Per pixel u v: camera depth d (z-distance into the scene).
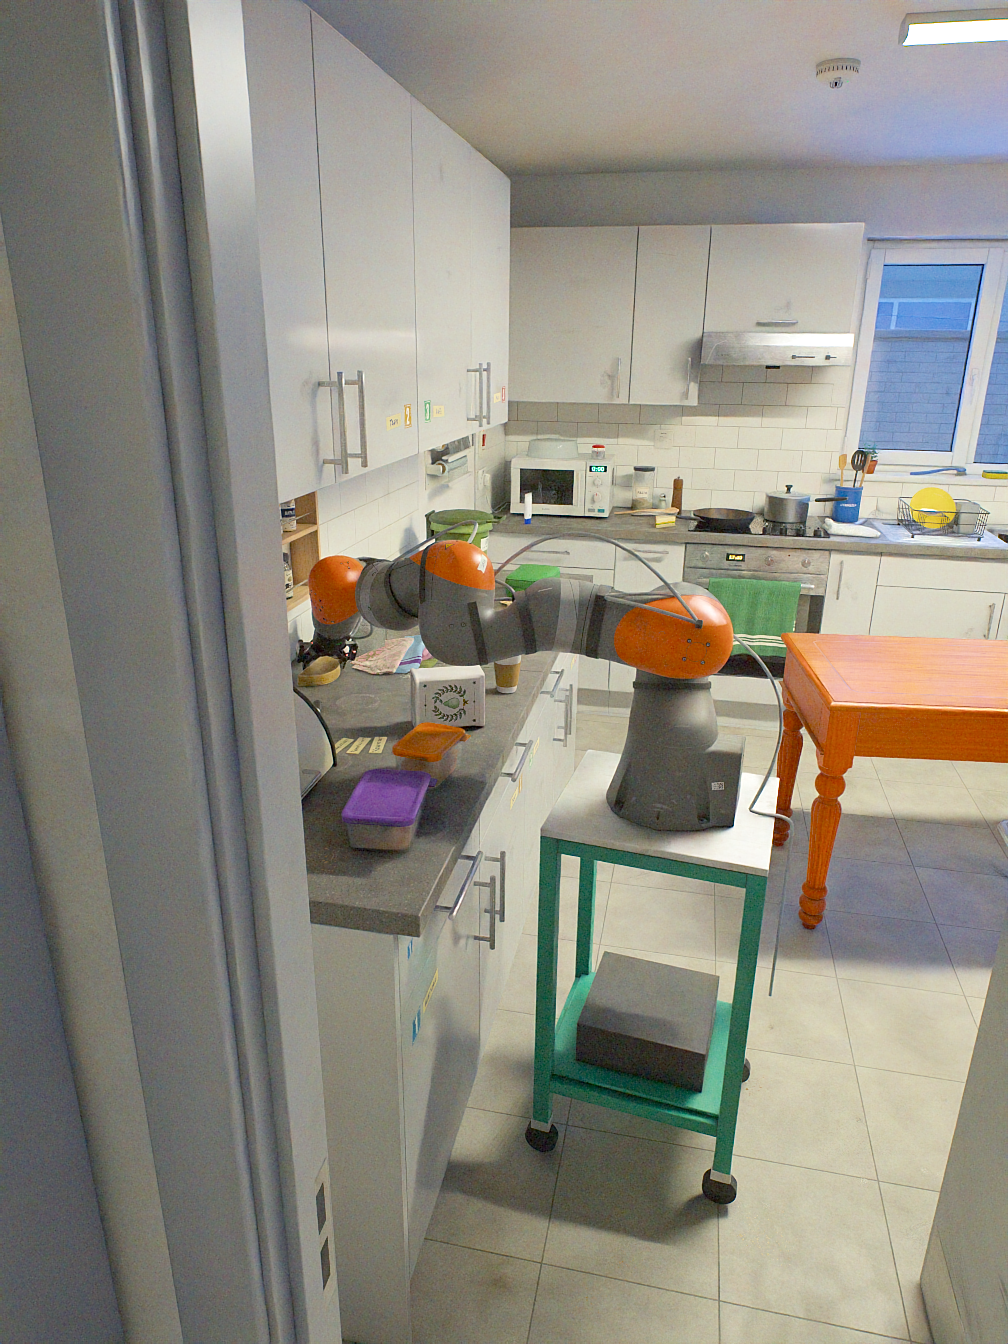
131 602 0.459
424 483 3.242
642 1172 1.913
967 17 2.046
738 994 1.662
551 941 1.761
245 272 0.487
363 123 1.602
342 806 1.539
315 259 1.455
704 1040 1.837
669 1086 1.852
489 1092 2.113
